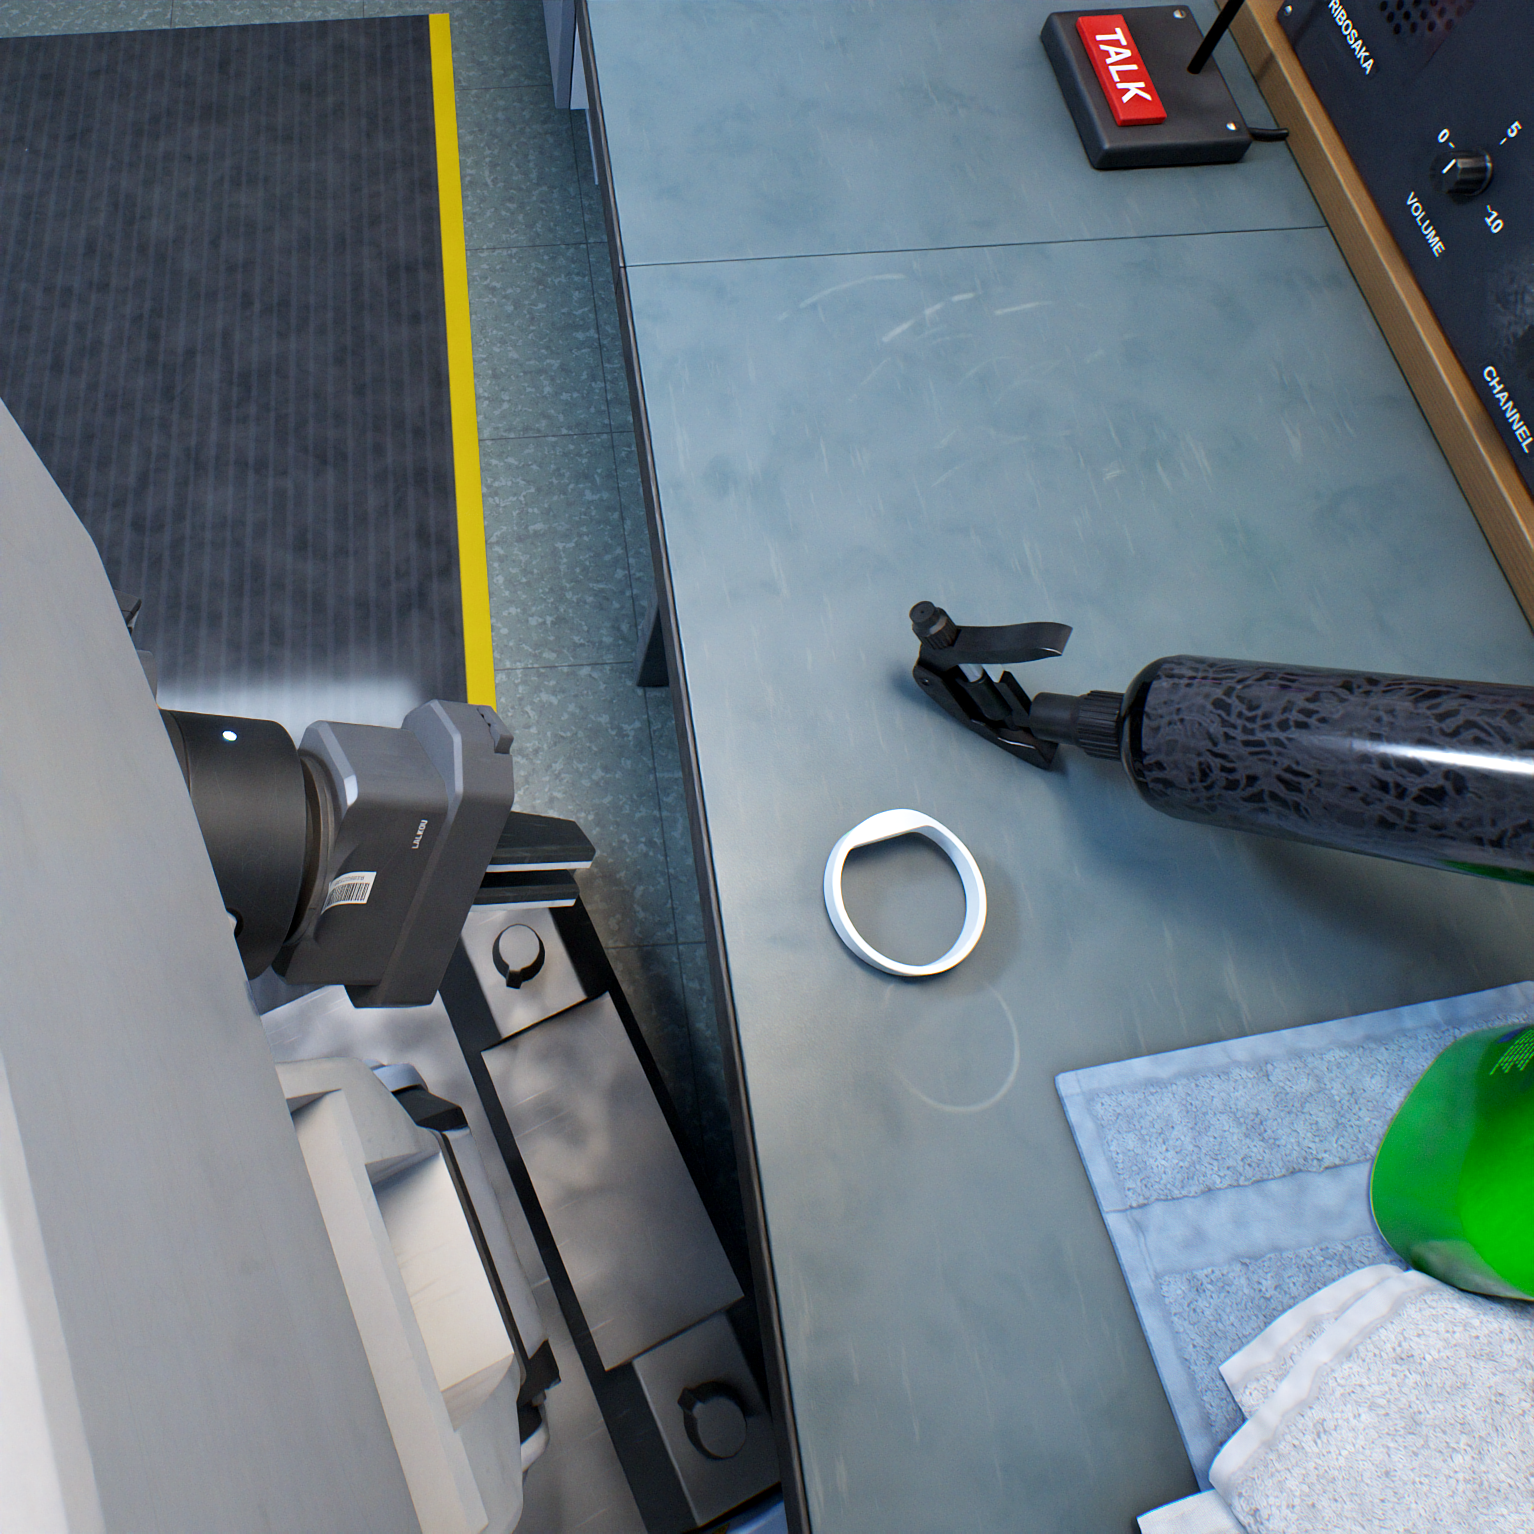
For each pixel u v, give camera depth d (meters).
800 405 0.769
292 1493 0.080
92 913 0.084
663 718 1.454
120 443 1.651
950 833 0.618
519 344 1.717
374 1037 1.139
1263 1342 0.524
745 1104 0.584
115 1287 0.059
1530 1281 0.481
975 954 0.613
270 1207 0.113
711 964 0.636
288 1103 0.450
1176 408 0.762
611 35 0.930
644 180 0.861
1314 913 0.619
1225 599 0.701
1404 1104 0.566
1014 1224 0.558
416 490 1.607
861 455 0.751
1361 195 0.806
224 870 0.412
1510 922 0.615
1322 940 0.613
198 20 2.044
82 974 0.075
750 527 0.729
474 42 2.006
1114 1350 0.534
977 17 0.932
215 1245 0.084
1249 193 0.844
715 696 0.680
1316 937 0.613
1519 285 0.695
